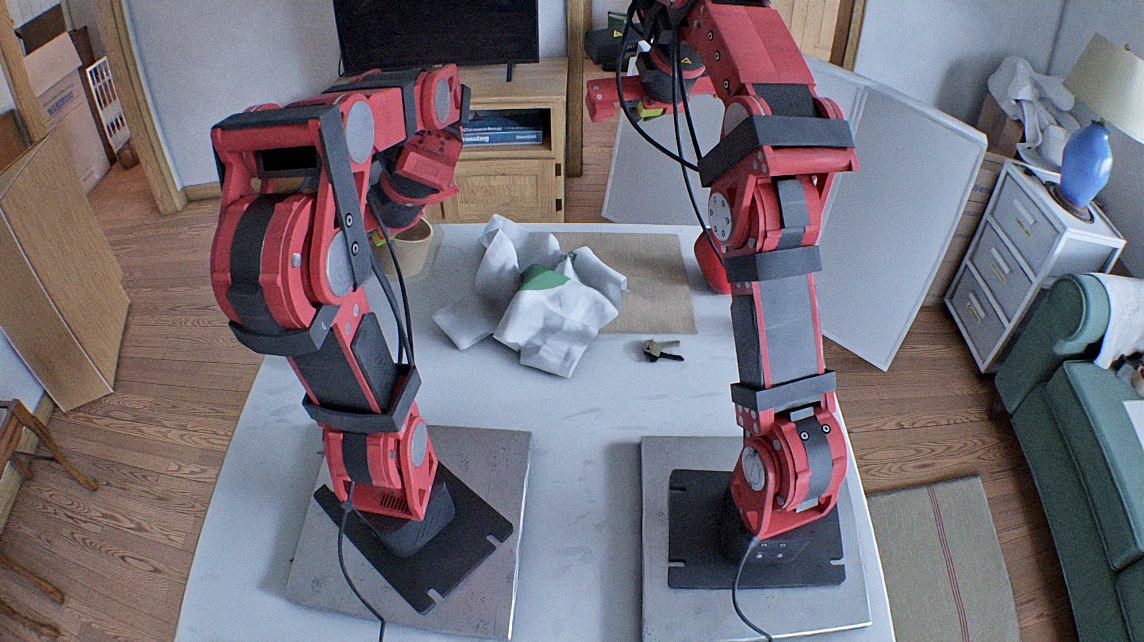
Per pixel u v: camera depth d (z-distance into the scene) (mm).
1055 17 1514
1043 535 1136
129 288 1921
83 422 1410
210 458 1375
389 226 542
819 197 386
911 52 1840
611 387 661
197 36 1776
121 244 2169
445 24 1688
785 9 3162
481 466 569
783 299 407
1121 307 957
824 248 1531
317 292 272
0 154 1734
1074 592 868
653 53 483
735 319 431
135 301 1859
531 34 1726
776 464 398
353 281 301
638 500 557
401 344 434
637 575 499
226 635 420
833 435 396
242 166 277
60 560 1031
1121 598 676
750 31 355
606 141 2627
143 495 1255
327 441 403
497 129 1886
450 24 1689
